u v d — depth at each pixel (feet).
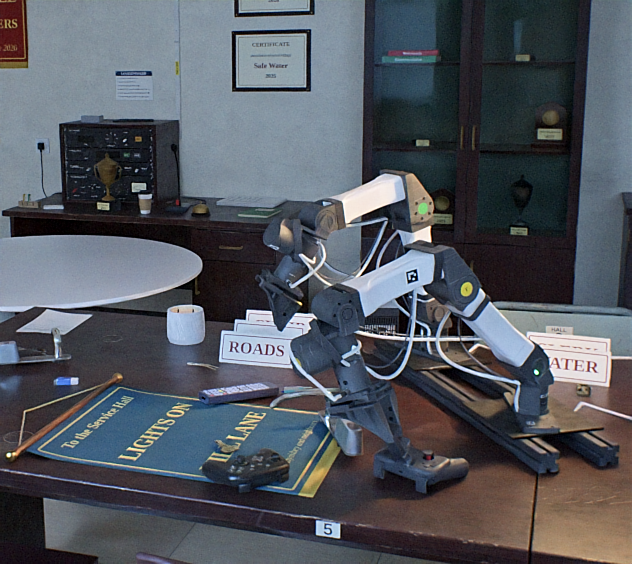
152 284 11.168
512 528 5.407
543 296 14.305
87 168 16.700
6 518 9.243
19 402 7.457
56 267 12.113
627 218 13.777
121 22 17.202
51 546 10.302
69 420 6.987
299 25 16.113
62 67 17.767
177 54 16.894
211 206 16.203
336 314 5.715
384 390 5.872
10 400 7.503
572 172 13.848
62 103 17.903
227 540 10.358
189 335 8.772
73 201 16.920
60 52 17.725
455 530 5.396
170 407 7.286
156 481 6.069
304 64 16.177
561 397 7.352
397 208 7.560
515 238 14.291
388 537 5.440
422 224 7.521
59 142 18.075
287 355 8.142
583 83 13.582
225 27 16.559
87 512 11.036
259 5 16.256
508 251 14.360
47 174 18.289
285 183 16.702
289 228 7.067
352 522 5.510
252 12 16.296
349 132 16.154
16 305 10.373
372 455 6.389
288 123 16.488
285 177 16.683
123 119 16.794
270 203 16.007
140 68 17.239
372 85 14.601
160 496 5.907
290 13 16.075
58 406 7.360
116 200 15.887
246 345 8.263
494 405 6.796
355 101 16.024
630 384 7.598
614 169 14.844
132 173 16.422
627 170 14.783
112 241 13.645
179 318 8.755
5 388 7.768
